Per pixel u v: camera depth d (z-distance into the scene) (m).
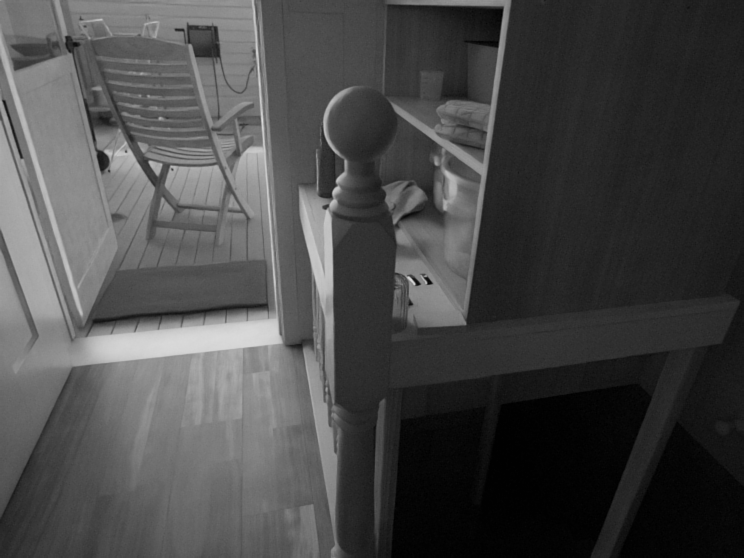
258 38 1.506
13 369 1.404
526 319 0.985
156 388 1.730
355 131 0.611
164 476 1.413
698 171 0.922
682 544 2.416
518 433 3.995
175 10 5.229
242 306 2.200
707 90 0.845
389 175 1.545
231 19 5.391
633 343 1.063
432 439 2.448
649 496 2.609
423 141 1.520
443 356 0.949
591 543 3.104
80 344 1.923
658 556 2.581
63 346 1.732
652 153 0.878
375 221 0.680
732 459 2.106
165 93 2.328
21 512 1.298
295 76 1.517
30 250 1.548
